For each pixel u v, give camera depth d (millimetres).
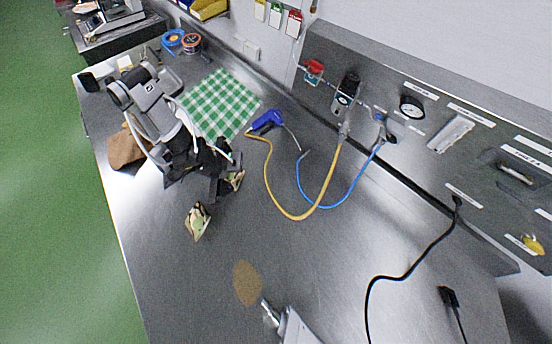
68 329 737
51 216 997
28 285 814
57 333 728
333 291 408
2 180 1110
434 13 410
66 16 1357
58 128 1384
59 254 891
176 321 366
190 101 789
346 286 415
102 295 805
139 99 403
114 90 384
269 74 902
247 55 917
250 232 475
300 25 660
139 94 406
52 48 2126
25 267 854
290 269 430
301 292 404
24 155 1225
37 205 1029
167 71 923
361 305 395
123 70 846
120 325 750
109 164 566
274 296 398
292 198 539
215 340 353
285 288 407
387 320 382
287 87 841
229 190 514
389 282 423
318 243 467
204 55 1019
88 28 1188
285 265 434
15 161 1194
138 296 387
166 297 388
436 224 493
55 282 825
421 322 383
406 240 481
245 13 870
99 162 583
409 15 443
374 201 545
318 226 493
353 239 477
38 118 1437
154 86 435
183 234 465
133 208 499
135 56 1006
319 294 403
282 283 412
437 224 491
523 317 493
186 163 429
